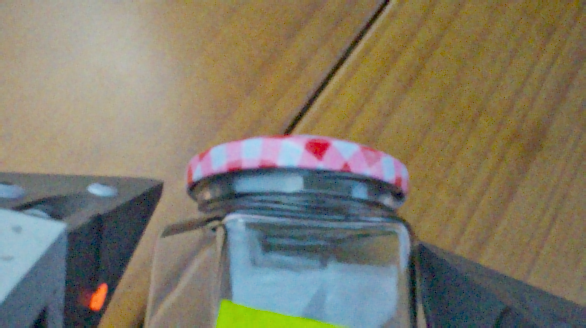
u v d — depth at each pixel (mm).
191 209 188
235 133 200
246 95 206
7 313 51
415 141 211
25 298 55
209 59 209
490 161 213
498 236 202
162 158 192
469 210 204
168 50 207
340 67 219
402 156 208
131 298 174
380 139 209
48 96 193
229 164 125
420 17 233
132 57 204
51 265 61
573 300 199
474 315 95
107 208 83
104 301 94
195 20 214
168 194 188
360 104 213
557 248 205
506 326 85
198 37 211
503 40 236
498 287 98
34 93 193
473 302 96
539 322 78
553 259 204
